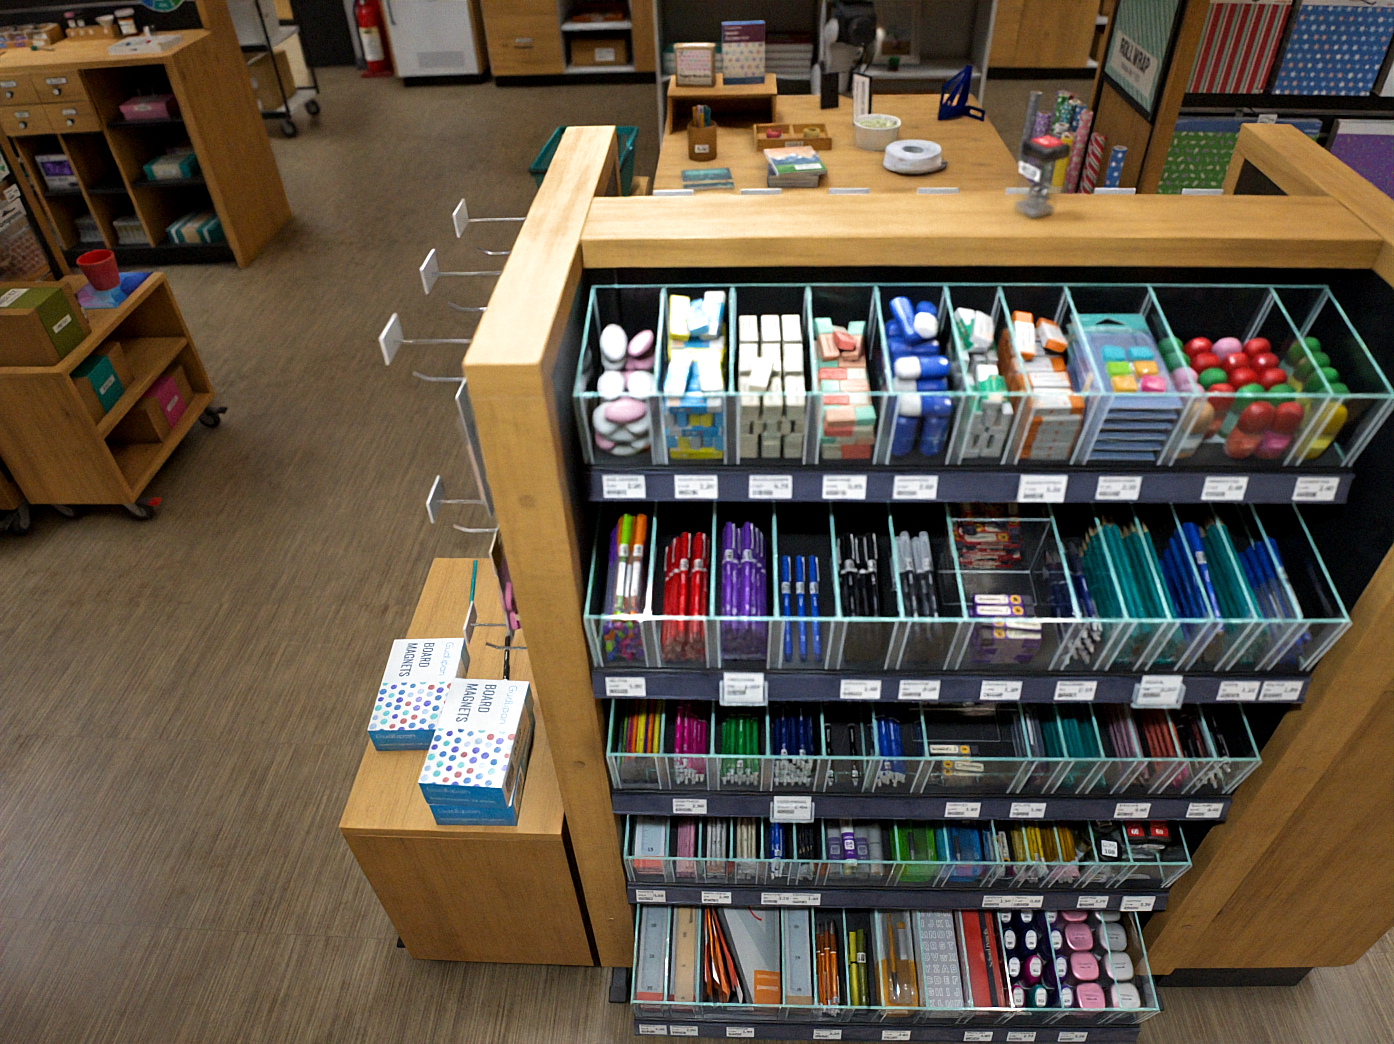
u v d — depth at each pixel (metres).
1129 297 1.078
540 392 0.829
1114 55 2.928
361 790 1.411
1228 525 1.185
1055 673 1.063
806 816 1.254
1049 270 1.061
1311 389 0.978
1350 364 1.027
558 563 0.971
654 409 1.065
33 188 3.975
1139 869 1.413
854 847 1.397
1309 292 1.053
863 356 1.043
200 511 2.826
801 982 1.485
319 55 6.680
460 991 1.719
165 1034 1.664
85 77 3.609
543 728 1.491
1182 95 2.562
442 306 3.785
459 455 3.003
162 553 2.683
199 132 3.742
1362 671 1.038
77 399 2.463
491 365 0.812
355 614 2.475
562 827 1.359
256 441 3.100
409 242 4.278
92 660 2.372
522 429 0.857
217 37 3.851
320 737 2.172
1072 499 1.000
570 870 1.423
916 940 1.544
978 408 0.951
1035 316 1.101
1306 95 2.799
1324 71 2.701
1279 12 2.602
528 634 1.047
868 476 1.000
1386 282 0.964
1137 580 1.094
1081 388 0.994
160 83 3.909
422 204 4.623
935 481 0.999
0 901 1.865
